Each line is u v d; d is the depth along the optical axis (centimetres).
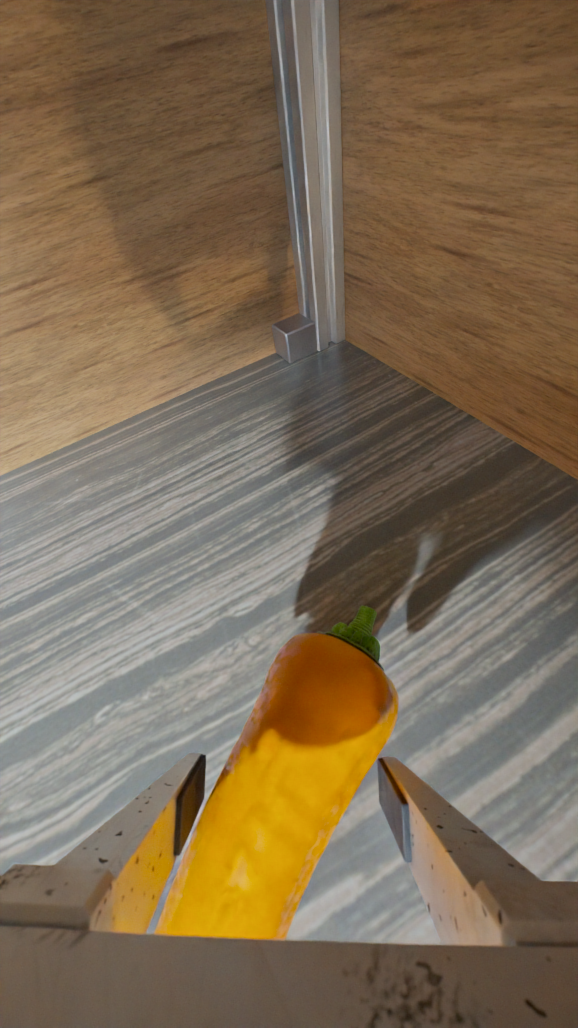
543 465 29.6
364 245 36.0
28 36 23.6
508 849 16.8
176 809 11.0
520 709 20.0
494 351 29.3
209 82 28.9
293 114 30.5
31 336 34.1
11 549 33.6
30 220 29.2
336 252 38.6
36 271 31.3
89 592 29.3
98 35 24.9
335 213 36.0
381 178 30.7
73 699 24.3
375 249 35.0
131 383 41.2
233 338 43.4
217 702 22.8
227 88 29.6
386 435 34.7
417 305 33.9
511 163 22.3
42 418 39.1
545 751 18.7
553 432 28.2
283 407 39.9
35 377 36.4
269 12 27.6
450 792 18.4
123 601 28.3
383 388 39.1
